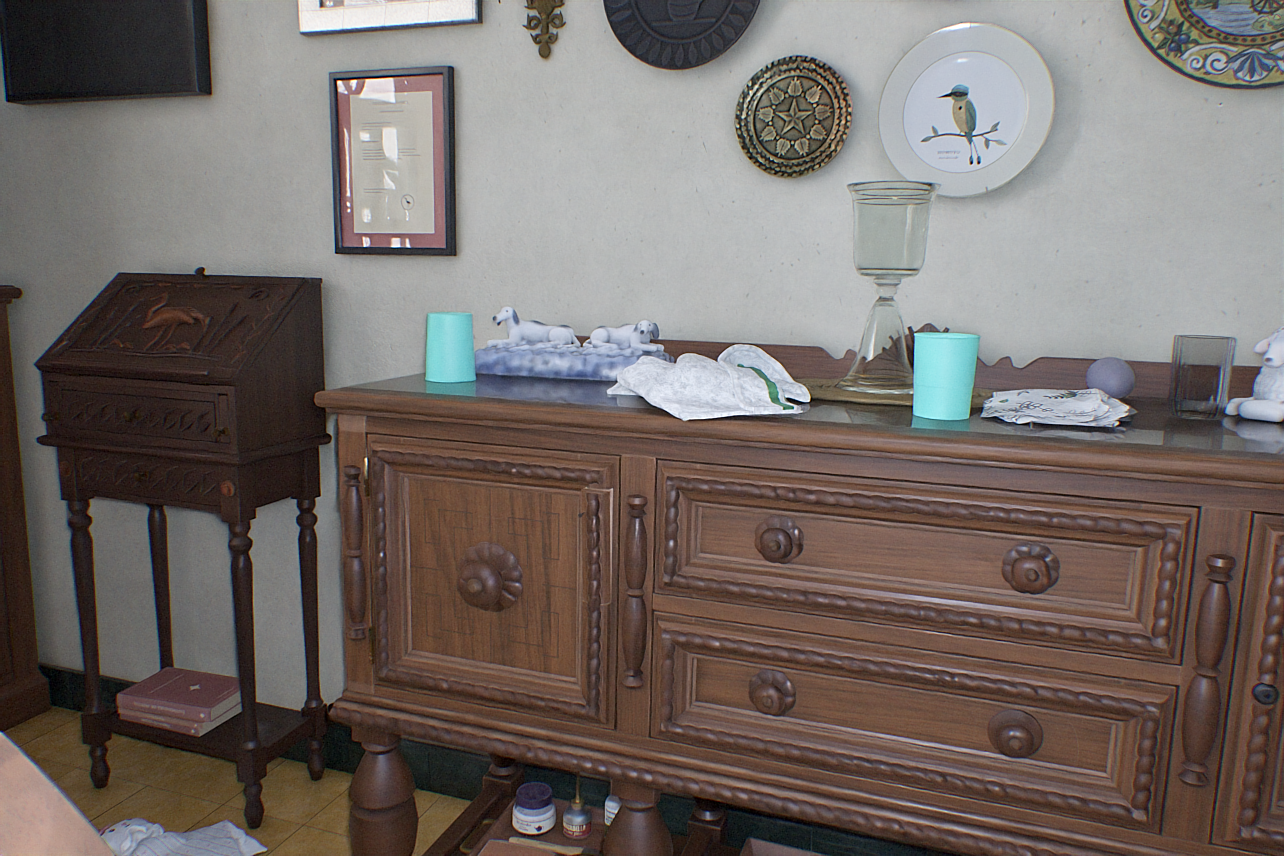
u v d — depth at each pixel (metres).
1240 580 0.958
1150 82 1.341
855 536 1.090
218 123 1.883
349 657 1.353
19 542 2.166
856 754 1.110
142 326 1.784
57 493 2.188
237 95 1.858
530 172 1.676
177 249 1.964
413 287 1.791
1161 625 0.970
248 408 1.665
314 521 1.881
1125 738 1.013
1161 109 1.342
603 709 1.216
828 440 1.050
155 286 1.870
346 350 1.863
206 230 1.932
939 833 1.081
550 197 1.671
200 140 1.903
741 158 1.549
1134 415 1.208
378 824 1.370
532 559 1.237
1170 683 0.996
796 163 1.509
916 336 1.113
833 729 1.130
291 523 1.973
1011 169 1.393
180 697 1.895
